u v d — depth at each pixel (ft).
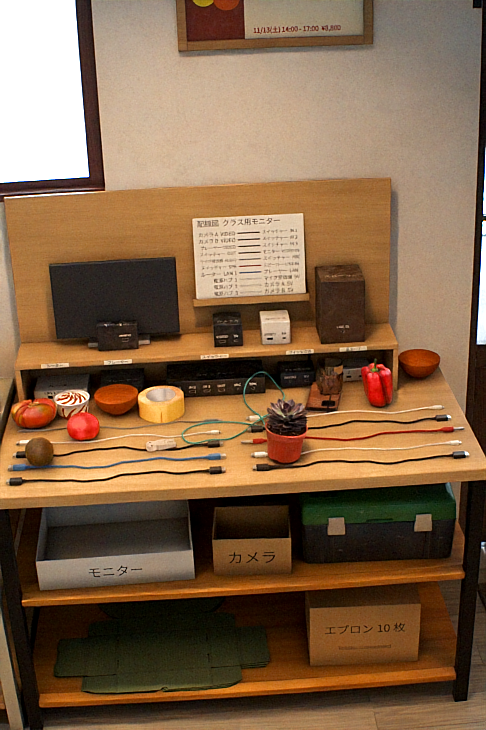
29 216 9.579
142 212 9.633
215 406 9.811
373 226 9.823
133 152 9.549
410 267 10.169
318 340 9.909
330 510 9.141
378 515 9.165
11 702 9.470
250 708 9.840
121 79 9.271
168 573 9.188
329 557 9.326
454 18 9.217
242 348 9.802
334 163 9.706
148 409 9.544
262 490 8.617
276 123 9.521
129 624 10.437
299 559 9.455
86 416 9.243
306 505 9.151
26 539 9.854
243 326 10.154
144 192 9.558
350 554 9.342
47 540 9.809
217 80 9.329
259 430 9.331
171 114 9.429
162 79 9.294
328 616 9.611
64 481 8.690
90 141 9.579
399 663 9.832
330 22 9.150
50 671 9.872
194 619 10.483
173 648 10.094
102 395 9.824
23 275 9.805
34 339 10.073
